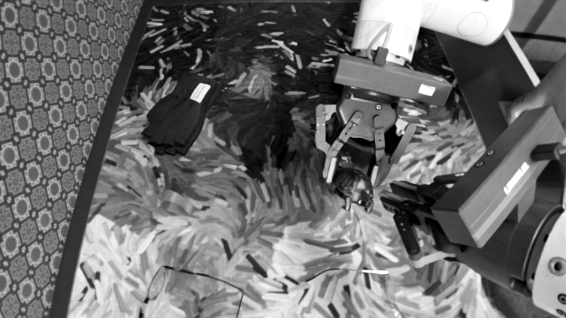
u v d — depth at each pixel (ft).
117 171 2.065
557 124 0.681
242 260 1.801
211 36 2.767
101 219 1.893
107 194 1.979
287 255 1.823
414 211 0.983
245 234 1.879
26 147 1.518
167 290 1.703
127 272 1.741
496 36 1.232
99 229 1.860
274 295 1.711
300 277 1.763
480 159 0.684
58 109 1.791
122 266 1.756
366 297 1.717
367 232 1.905
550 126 0.671
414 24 1.175
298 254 1.828
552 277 0.577
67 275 1.713
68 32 1.863
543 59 5.562
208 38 2.753
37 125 1.606
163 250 1.814
